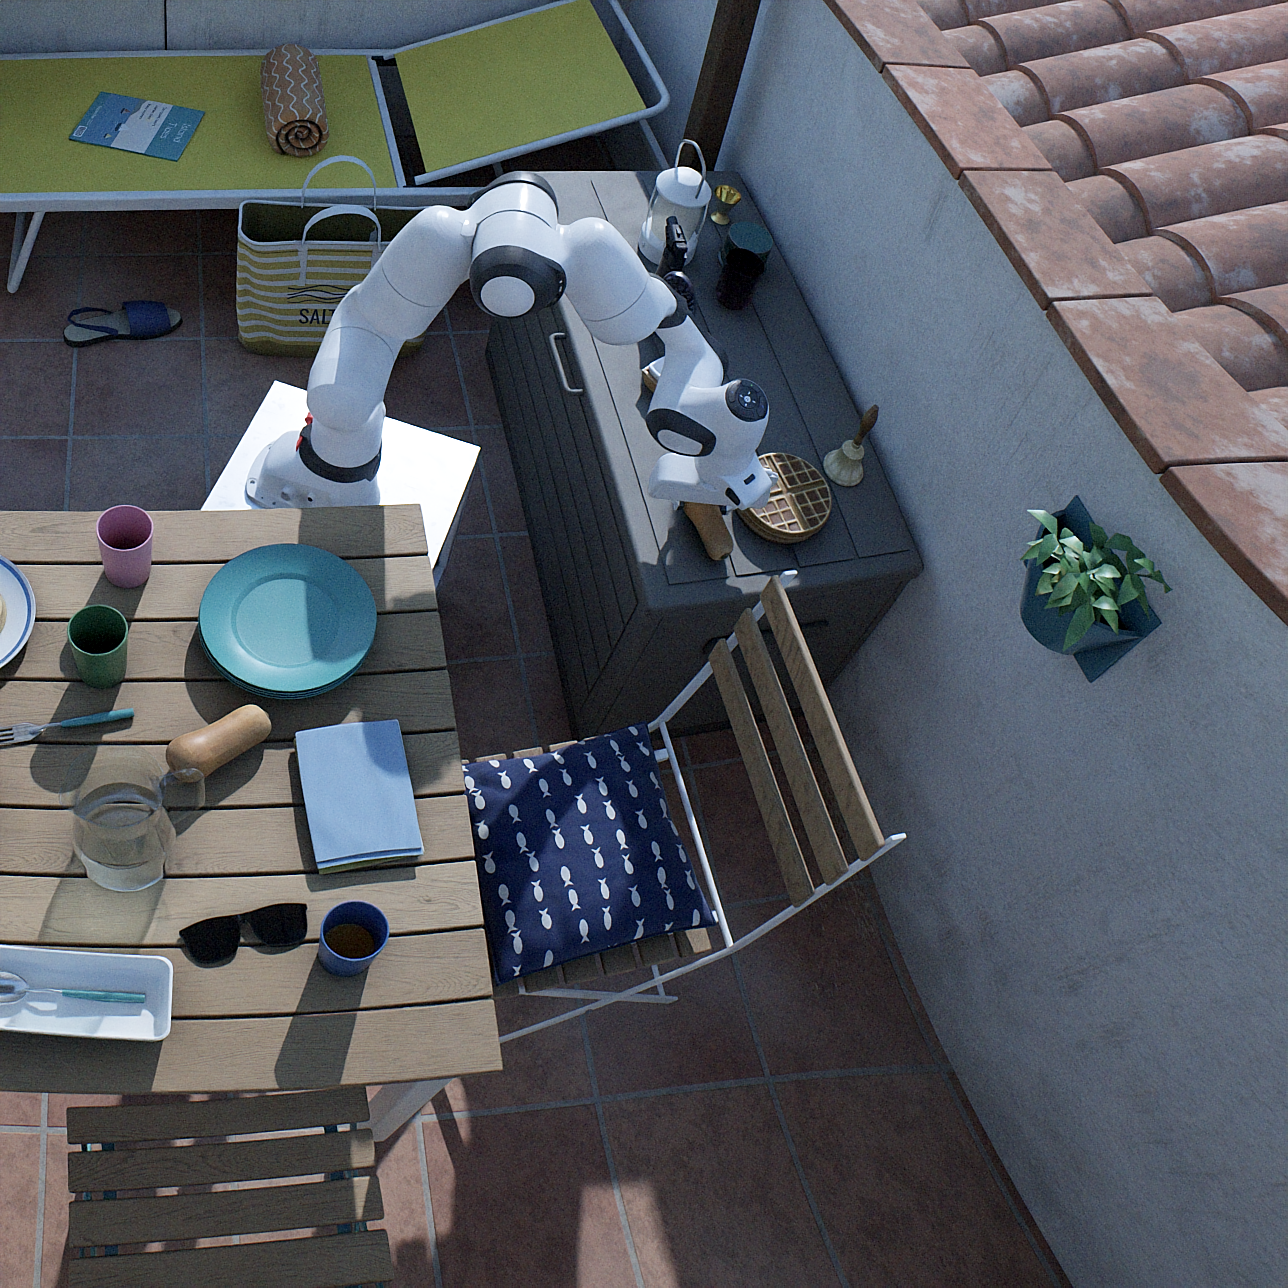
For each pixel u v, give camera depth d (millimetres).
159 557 1576
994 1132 1495
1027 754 1440
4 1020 1084
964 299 1691
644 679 1886
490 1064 1041
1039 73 2421
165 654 1462
